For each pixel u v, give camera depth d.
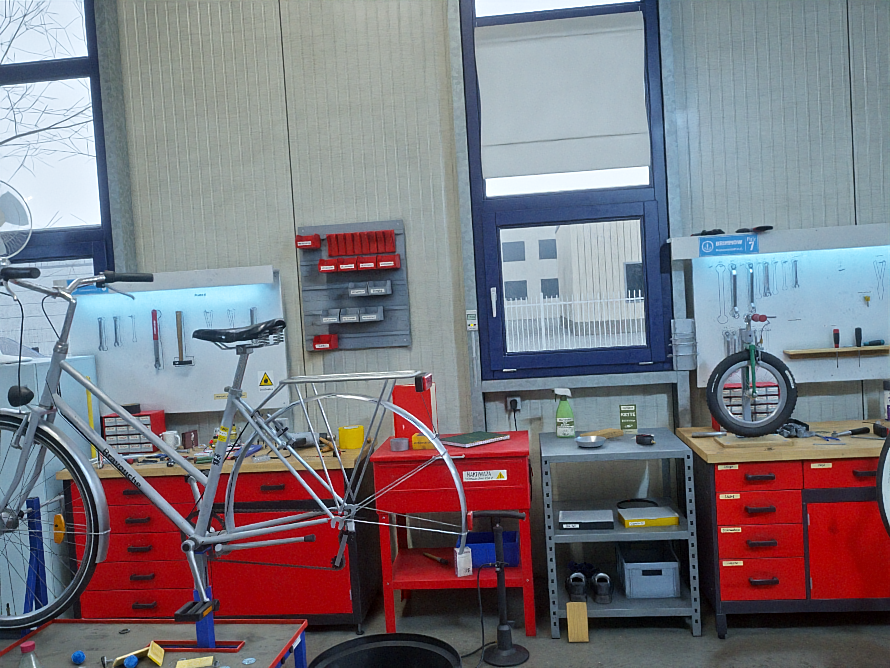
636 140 4.097
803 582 3.443
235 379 2.318
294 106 4.409
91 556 2.413
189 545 2.296
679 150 4.206
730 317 4.054
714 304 4.059
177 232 4.512
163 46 4.468
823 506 3.419
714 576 3.493
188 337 4.363
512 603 4.050
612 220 4.147
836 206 4.139
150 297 4.374
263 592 3.798
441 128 4.330
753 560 3.461
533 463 4.367
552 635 3.603
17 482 2.402
